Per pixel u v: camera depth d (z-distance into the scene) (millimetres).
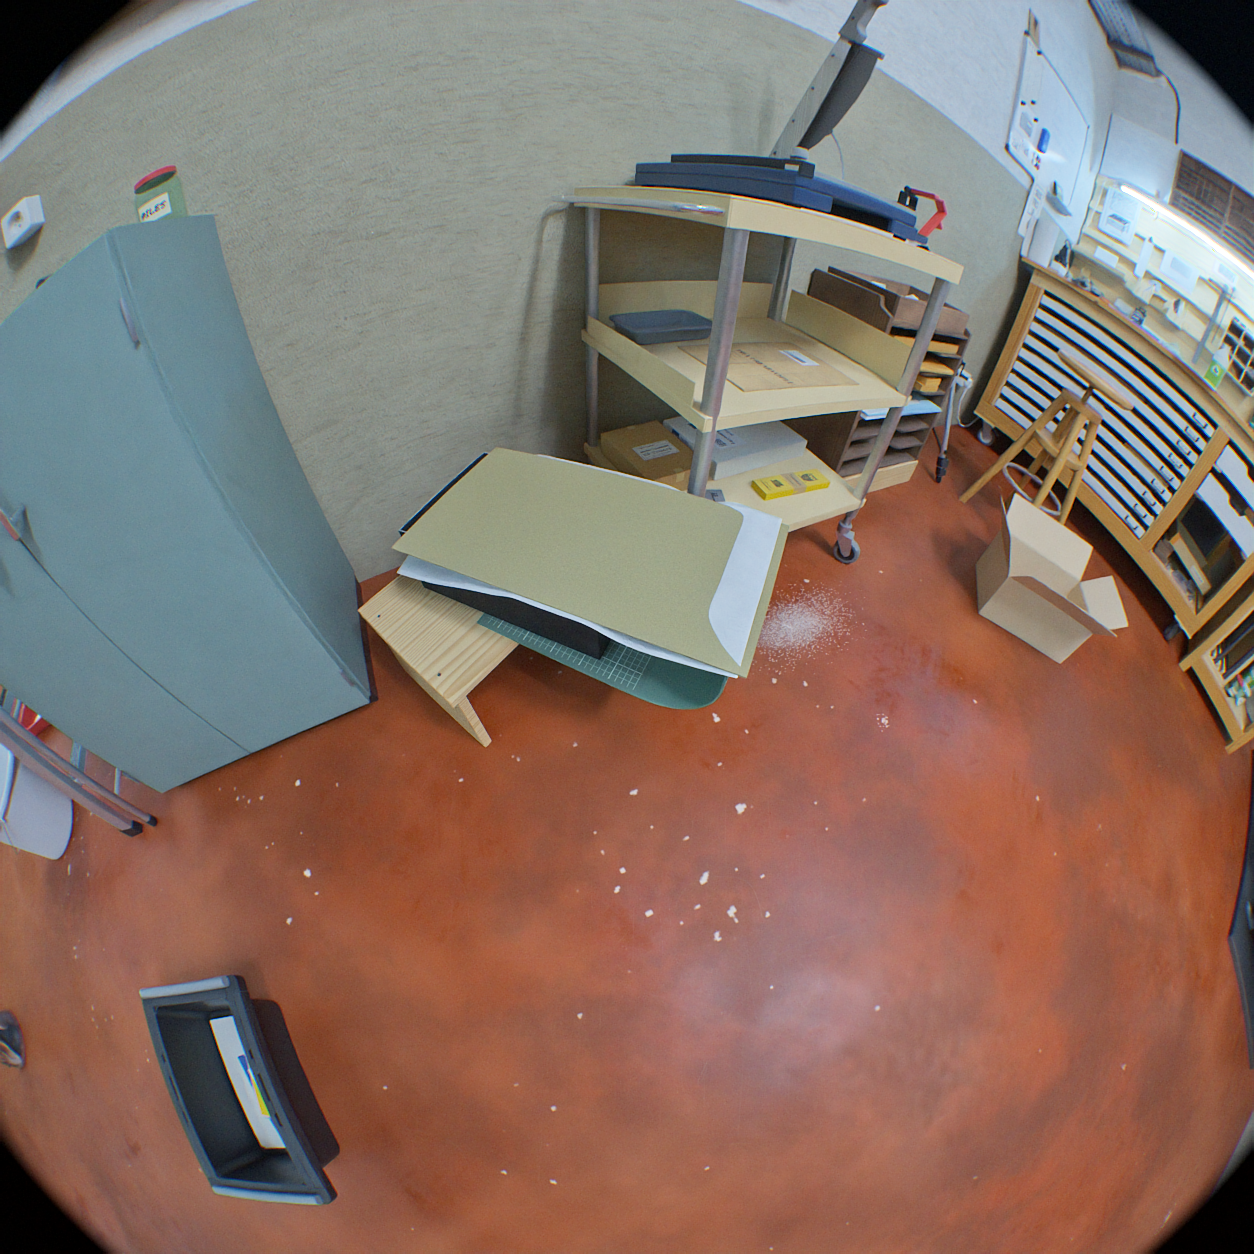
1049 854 661
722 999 566
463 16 201
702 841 722
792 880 681
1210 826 582
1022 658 971
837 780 787
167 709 493
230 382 407
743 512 659
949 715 869
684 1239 283
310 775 735
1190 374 560
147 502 302
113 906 452
